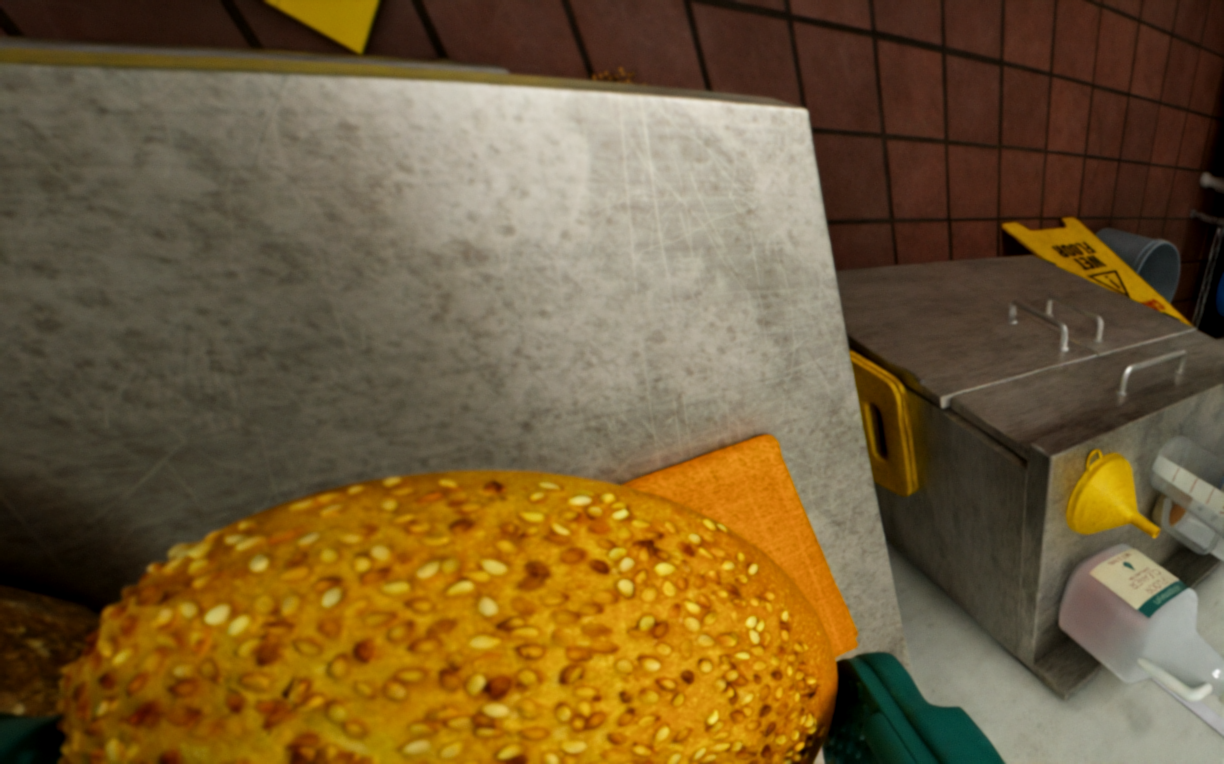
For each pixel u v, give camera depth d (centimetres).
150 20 41.0
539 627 5.1
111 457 14.1
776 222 25.3
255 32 45.6
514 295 19.6
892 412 70.4
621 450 25.5
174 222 13.0
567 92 17.8
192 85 12.2
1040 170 127.9
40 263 11.7
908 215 109.9
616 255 21.4
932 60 96.0
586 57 64.4
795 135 23.8
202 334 14.4
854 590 44.1
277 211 14.4
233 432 15.8
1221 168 181.8
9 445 12.6
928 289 92.6
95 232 12.1
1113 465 64.0
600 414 24.0
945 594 94.1
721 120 21.5
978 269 106.7
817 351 30.6
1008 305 93.8
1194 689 69.2
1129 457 69.5
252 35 45.6
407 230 16.6
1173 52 137.2
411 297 17.5
